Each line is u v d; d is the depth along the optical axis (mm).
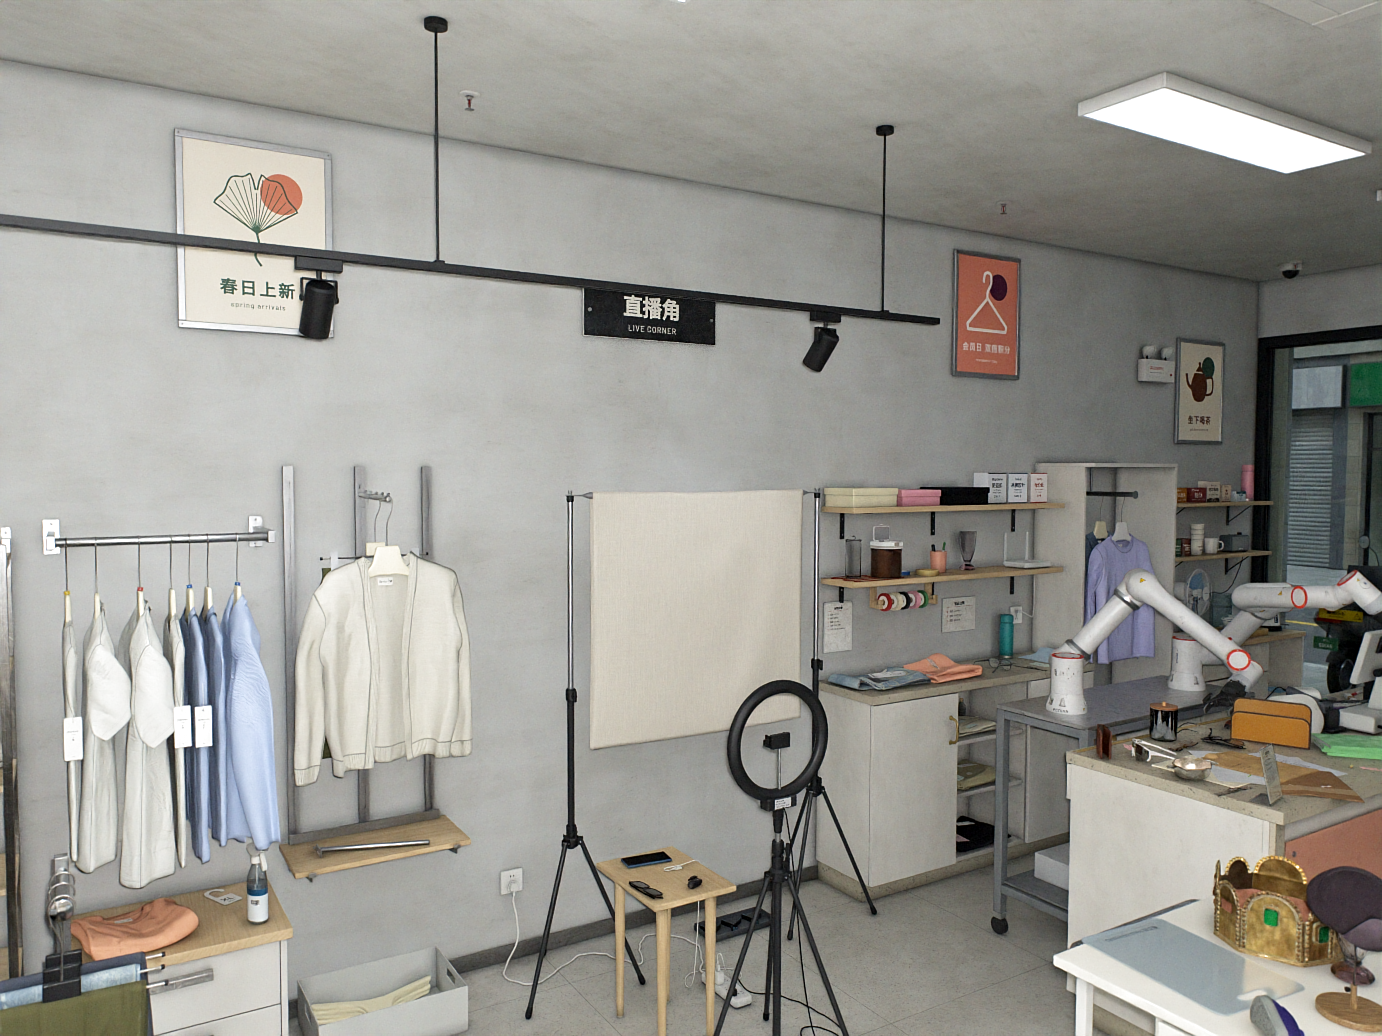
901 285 4715
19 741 2980
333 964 3485
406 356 3526
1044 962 3815
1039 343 5230
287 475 3321
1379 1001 1969
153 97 3089
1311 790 2991
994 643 5150
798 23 2638
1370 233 4961
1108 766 3281
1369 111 3274
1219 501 5953
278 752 3361
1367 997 1984
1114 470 5596
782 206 4340
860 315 3408
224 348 3222
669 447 4097
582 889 3977
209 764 2966
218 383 3218
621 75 2991
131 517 3107
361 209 3425
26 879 3004
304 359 3350
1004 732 3991
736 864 4362
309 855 3259
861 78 3009
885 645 4760
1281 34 2697
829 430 4528
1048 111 3282
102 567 3072
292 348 3329
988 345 5024
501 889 3789
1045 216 4645
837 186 4160
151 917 2996
